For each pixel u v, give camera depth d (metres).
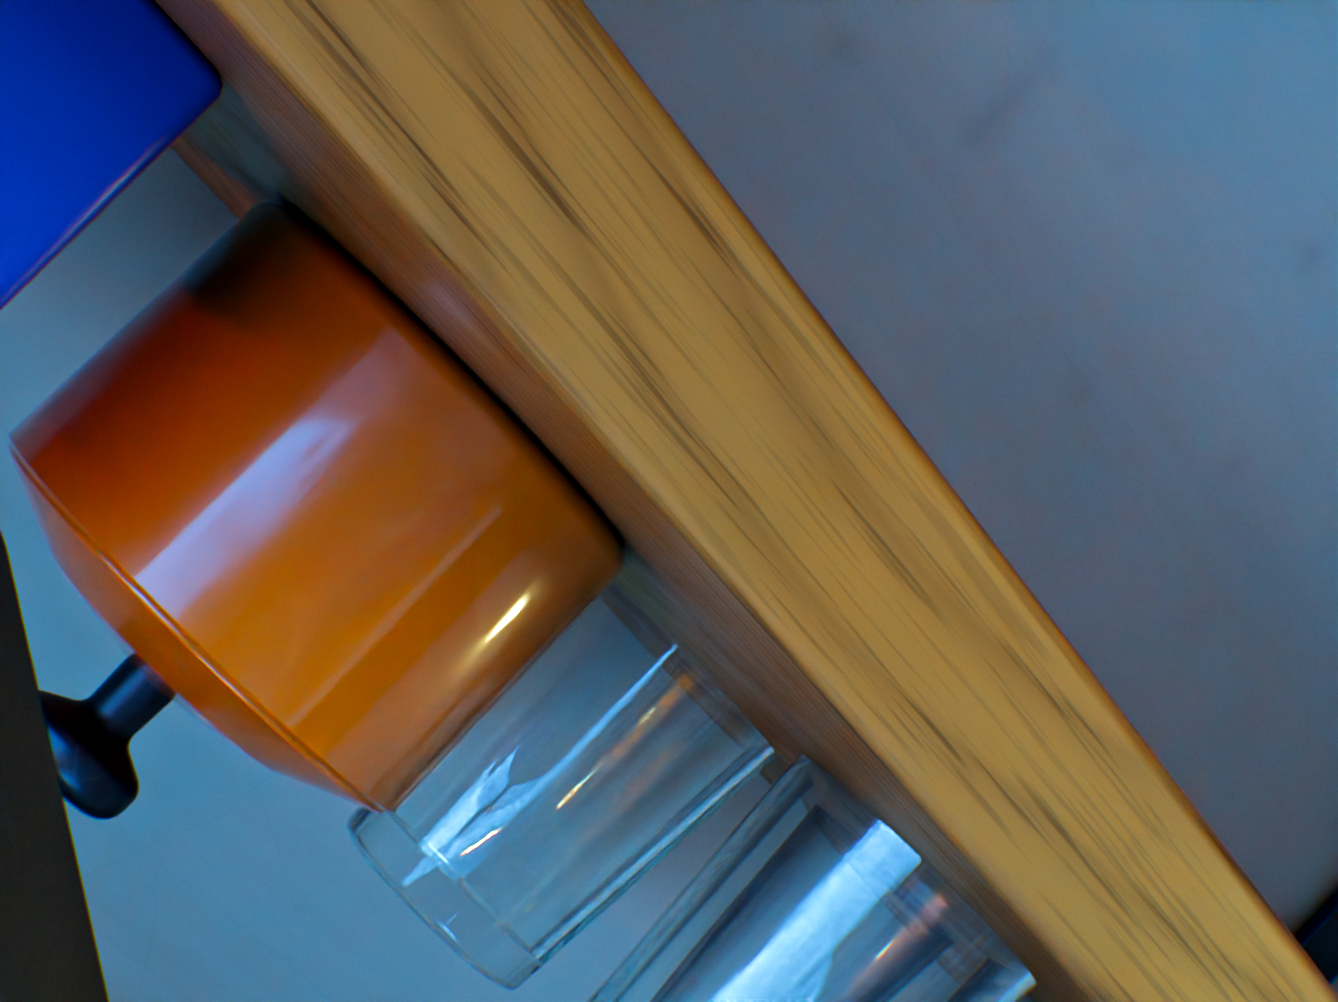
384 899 0.641
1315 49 0.677
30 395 0.543
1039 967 0.441
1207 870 0.407
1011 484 0.686
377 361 0.381
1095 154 0.655
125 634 0.391
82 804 0.408
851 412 0.335
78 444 0.388
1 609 0.067
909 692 0.360
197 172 0.527
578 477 0.386
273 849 0.619
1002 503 0.688
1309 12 0.670
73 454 0.388
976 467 0.678
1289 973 0.427
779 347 0.326
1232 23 0.659
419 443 0.380
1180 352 0.697
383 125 0.287
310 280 0.387
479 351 0.350
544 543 0.393
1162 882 0.402
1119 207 0.666
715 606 0.377
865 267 0.634
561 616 0.408
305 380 0.381
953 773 0.371
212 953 0.623
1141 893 0.401
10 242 0.321
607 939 0.682
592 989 0.687
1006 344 0.666
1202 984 0.417
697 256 0.314
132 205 0.537
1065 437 0.689
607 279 0.309
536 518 0.390
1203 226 0.683
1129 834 0.394
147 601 0.377
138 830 0.599
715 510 0.331
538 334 0.308
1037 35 0.631
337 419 0.379
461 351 0.372
